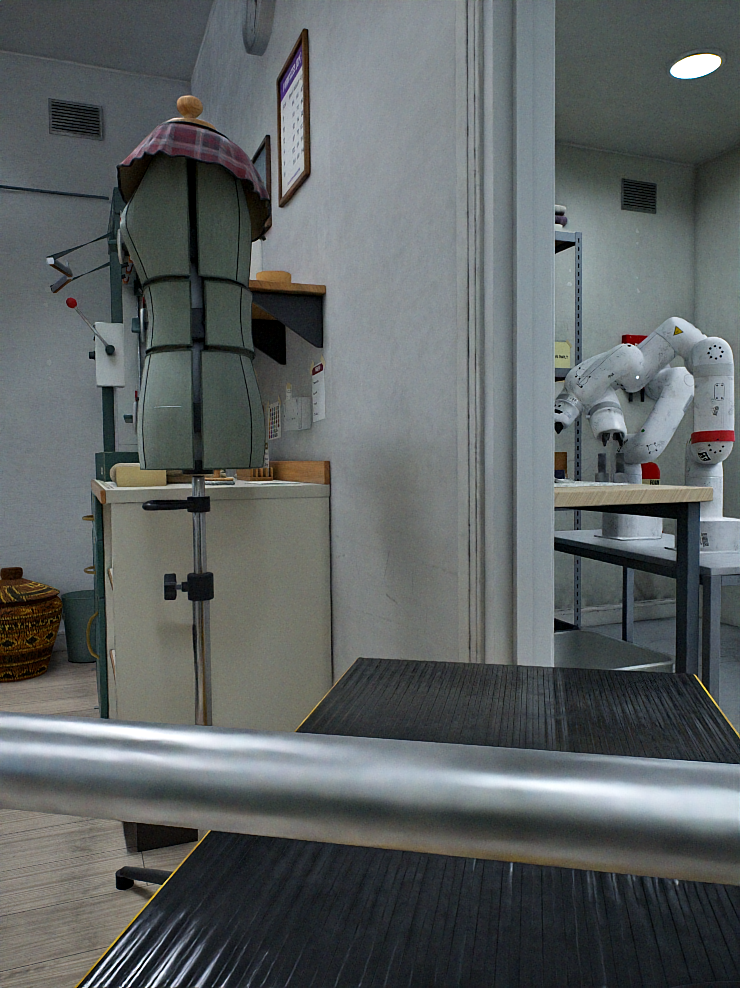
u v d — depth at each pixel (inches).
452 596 50.86
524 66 43.97
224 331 51.89
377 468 62.80
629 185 158.95
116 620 67.65
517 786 5.48
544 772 5.53
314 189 76.56
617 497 55.22
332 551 74.48
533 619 46.44
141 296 131.13
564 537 81.67
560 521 156.71
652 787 5.32
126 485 73.57
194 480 56.48
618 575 162.80
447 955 17.10
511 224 44.65
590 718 32.13
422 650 55.57
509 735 30.38
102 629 87.40
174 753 6.10
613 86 129.75
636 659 65.50
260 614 72.46
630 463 79.30
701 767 5.45
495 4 43.63
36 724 6.56
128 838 72.24
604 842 5.26
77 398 143.55
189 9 124.54
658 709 33.17
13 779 6.30
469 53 45.39
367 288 63.74
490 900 19.14
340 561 72.34
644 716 32.37
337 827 5.71
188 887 19.88
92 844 71.19
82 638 134.62
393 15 57.13
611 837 5.25
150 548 68.45
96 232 143.48
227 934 17.94
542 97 45.04
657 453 75.52
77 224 142.21
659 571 64.92
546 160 45.34
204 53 133.47
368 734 30.67
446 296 50.41
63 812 6.35
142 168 54.58
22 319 139.50
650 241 162.00
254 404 53.26
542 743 29.43
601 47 117.32
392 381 59.33
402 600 58.74
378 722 31.96
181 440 50.16
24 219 138.89
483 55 44.64
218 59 121.66
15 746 6.39
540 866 20.73
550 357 46.05
